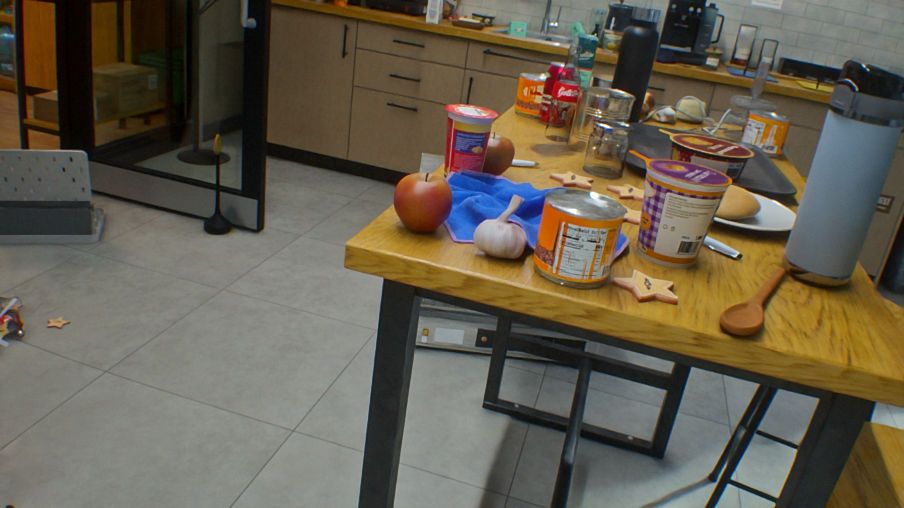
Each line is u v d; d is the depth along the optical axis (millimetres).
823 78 3456
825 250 795
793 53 3641
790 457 2092
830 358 656
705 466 2000
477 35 3447
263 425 1893
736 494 1904
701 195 767
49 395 1862
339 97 3772
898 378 640
